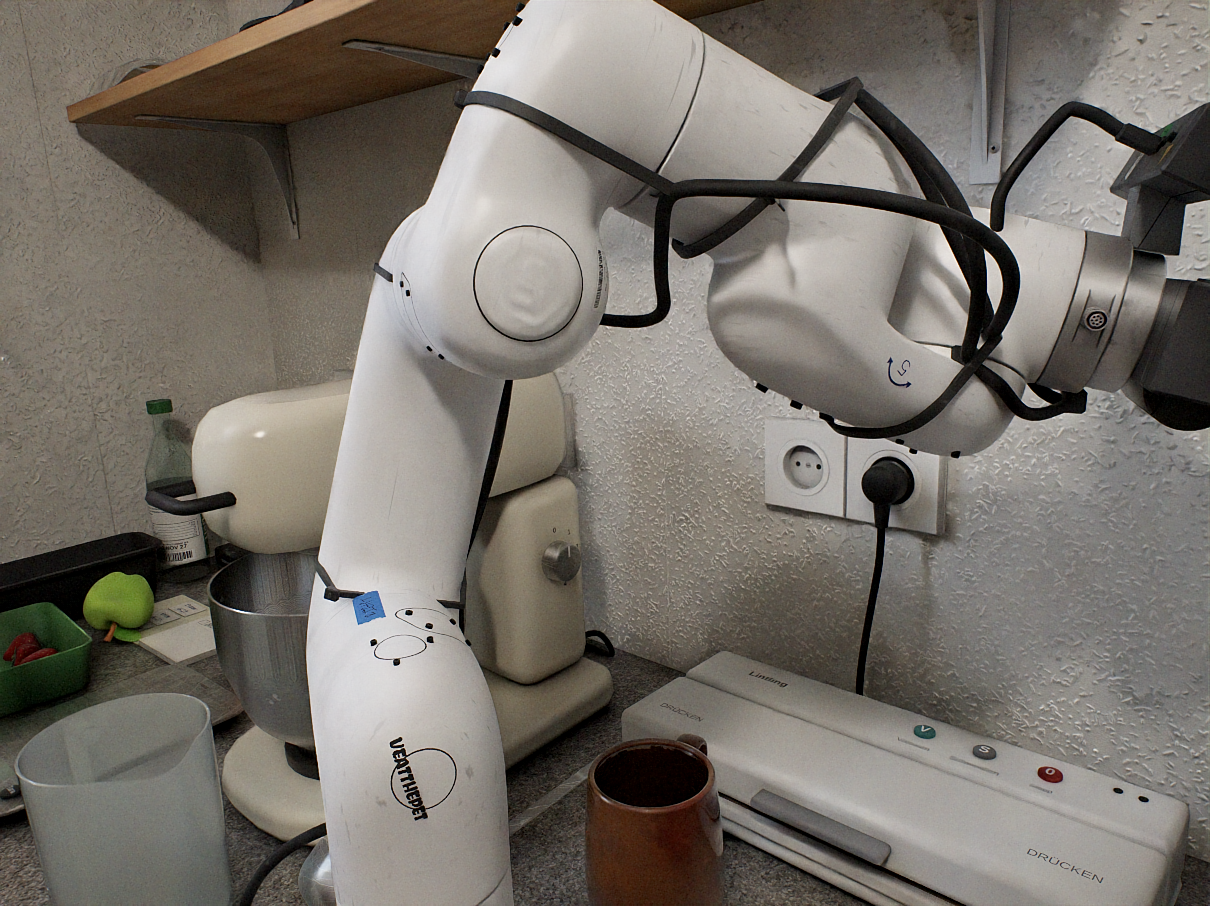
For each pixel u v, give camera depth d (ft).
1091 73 1.919
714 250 1.276
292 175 4.217
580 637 2.908
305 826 2.214
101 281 4.057
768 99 1.160
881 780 2.039
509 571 2.699
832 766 2.102
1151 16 1.827
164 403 4.081
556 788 2.349
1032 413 1.373
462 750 1.184
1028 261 1.341
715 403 2.787
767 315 1.232
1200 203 1.834
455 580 1.594
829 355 1.243
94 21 3.906
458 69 2.911
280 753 2.499
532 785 2.495
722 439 2.797
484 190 1.070
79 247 3.974
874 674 2.592
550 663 2.813
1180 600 2.008
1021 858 1.766
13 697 3.008
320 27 2.454
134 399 4.225
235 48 2.745
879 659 2.571
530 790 2.472
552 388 2.700
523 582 2.700
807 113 1.192
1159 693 2.077
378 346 1.465
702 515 2.915
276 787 2.338
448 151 1.139
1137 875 1.705
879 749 2.166
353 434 1.505
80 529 4.123
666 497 3.007
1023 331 1.354
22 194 3.790
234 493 2.066
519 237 1.065
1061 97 1.967
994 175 2.081
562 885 2.097
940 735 2.210
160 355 4.287
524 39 1.073
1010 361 1.360
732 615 2.914
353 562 1.508
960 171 2.145
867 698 2.405
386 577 1.504
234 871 2.198
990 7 1.988
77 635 3.298
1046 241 1.349
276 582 2.650
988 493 2.257
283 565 2.662
